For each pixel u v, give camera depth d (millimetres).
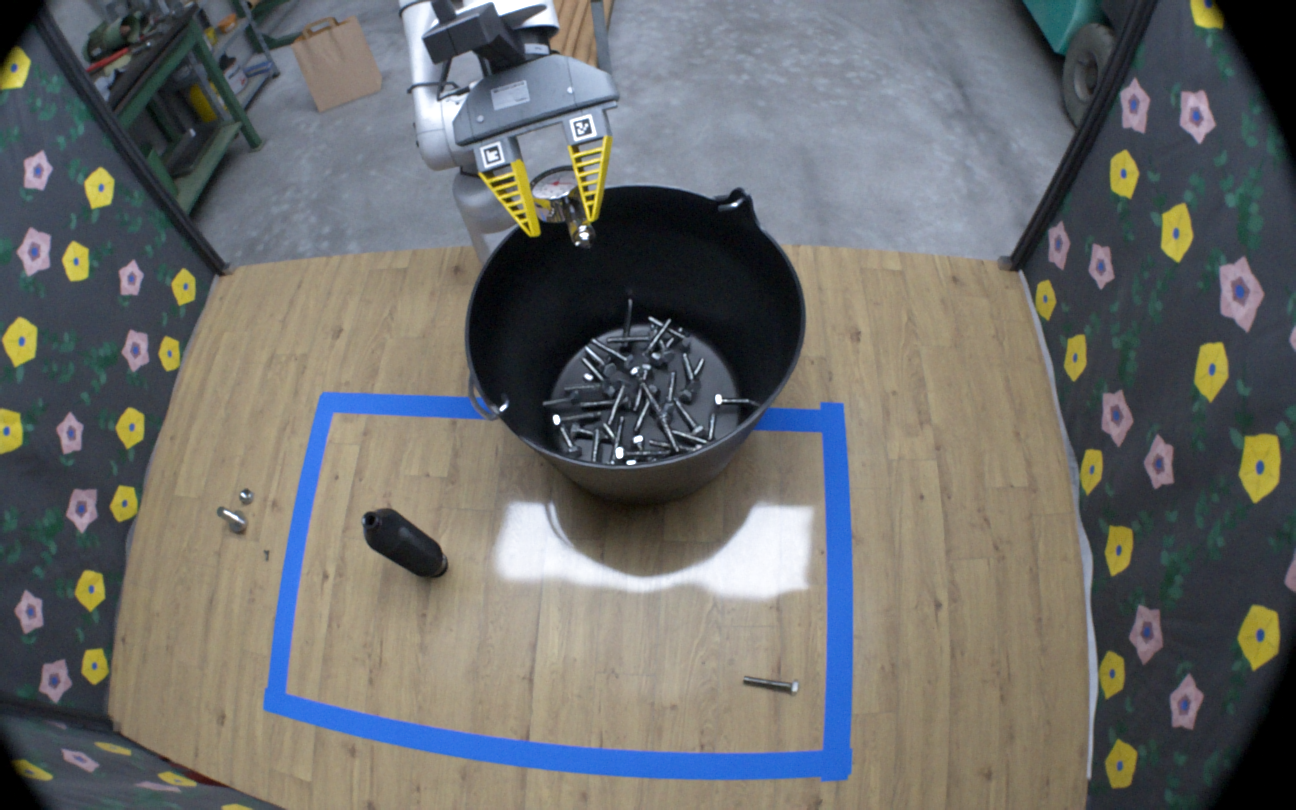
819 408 789
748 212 639
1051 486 709
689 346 838
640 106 2262
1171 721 410
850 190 1995
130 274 770
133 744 1230
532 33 438
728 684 650
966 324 827
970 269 870
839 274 879
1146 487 541
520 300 711
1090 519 660
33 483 577
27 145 496
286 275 975
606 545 733
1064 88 2159
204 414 864
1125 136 530
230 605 722
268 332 923
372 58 2444
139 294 798
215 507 790
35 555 561
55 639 572
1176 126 431
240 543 763
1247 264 358
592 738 634
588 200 500
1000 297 844
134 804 396
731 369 814
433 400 838
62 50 488
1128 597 548
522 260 689
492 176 510
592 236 491
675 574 712
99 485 708
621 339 818
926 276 869
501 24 366
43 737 438
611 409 785
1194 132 405
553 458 562
